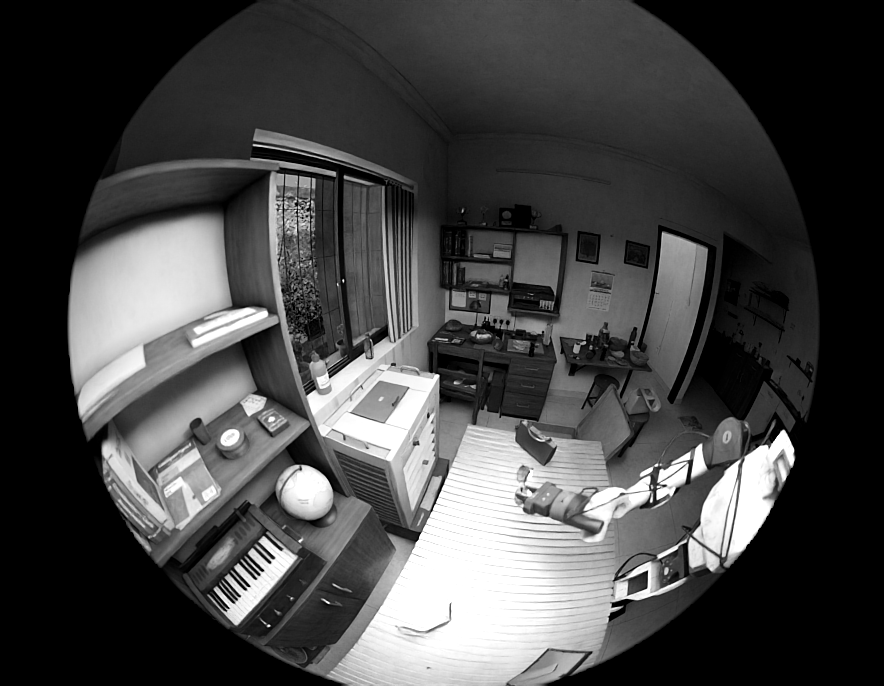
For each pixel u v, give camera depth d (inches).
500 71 30.61
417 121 51.60
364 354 57.53
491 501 28.33
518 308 77.89
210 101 6.50
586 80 25.08
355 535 21.78
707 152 22.38
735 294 66.93
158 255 9.34
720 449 7.71
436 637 7.60
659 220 59.72
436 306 91.18
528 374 76.36
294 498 17.72
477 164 77.42
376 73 28.89
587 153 61.77
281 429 18.50
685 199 50.36
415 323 76.59
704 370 90.82
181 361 8.29
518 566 17.41
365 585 22.18
